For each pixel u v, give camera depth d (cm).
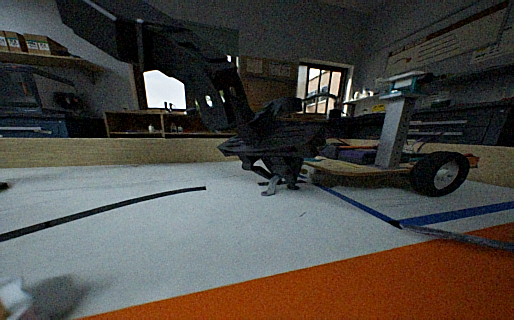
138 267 10.6
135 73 185.7
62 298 8.5
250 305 8.1
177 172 35.5
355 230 15.0
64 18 11.3
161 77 193.6
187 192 23.8
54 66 158.5
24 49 136.4
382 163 22.6
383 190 25.8
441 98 159.3
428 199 22.4
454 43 149.1
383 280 9.6
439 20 157.2
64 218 16.3
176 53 12.8
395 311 7.9
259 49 202.3
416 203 21.0
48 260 11.0
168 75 14.7
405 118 20.4
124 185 26.5
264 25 196.8
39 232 14.0
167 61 13.6
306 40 213.6
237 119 17.0
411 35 180.9
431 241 13.2
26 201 20.1
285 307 8.1
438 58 159.9
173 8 171.4
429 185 21.8
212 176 32.7
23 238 13.2
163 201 20.6
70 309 8.0
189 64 12.9
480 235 14.1
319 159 28.3
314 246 12.8
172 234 14.0
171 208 18.8
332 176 33.9
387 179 32.2
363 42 234.2
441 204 20.8
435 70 162.8
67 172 34.3
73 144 39.2
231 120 16.8
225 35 187.4
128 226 15.1
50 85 130.7
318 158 31.1
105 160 41.8
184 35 13.3
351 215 17.7
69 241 13.0
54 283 9.4
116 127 169.1
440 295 8.8
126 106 182.5
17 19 146.1
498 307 8.2
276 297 8.5
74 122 132.3
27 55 135.9
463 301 8.5
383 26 209.3
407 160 27.0
